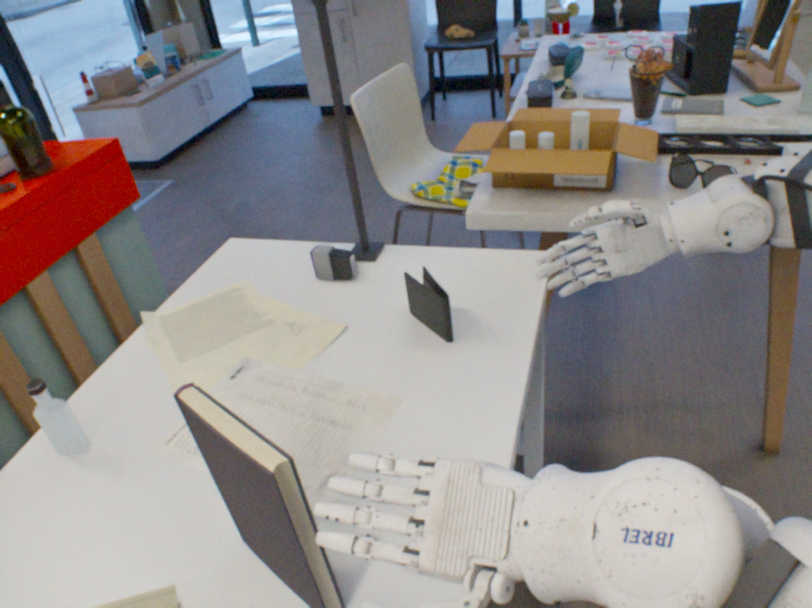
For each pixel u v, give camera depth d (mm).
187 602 642
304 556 534
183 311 1118
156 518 740
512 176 1243
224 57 4371
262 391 906
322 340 990
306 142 3931
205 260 2783
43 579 684
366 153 3633
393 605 613
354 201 1132
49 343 1304
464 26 3936
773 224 709
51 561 703
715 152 1261
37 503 780
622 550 277
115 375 987
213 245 2896
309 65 4076
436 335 964
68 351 1332
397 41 3815
